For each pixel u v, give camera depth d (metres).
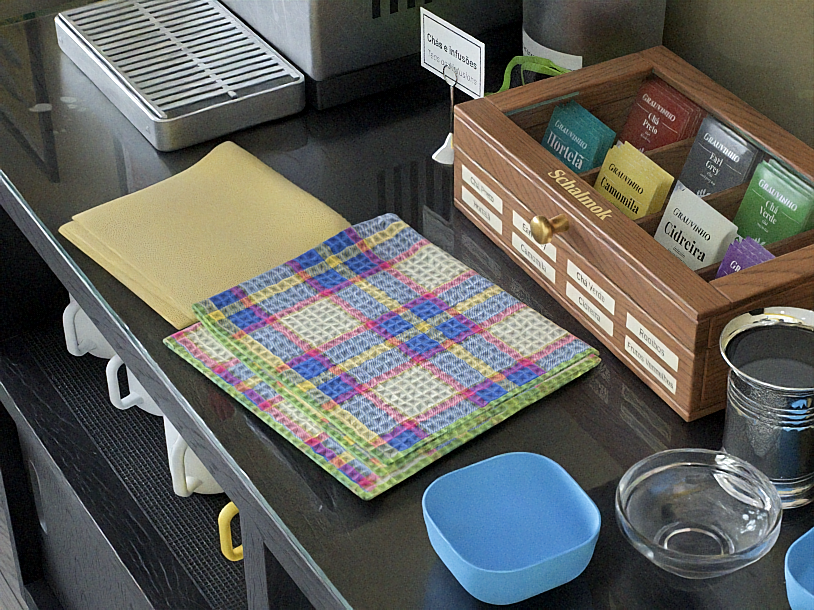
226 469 1.258
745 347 1.197
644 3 1.530
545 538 1.164
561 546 1.156
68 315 1.849
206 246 1.439
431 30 1.516
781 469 1.176
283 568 1.302
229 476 1.257
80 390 1.879
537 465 1.174
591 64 1.553
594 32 1.534
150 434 1.819
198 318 1.359
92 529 1.736
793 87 1.559
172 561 1.674
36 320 1.967
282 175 1.505
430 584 1.153
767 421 1.155
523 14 1.587
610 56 1.549
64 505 1.935
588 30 1.533
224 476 1.267
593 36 1.536
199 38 1.674
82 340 1.900
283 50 1.643
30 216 1.513
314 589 1.174
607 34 1.535
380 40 1.618
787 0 1.529
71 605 2.073
